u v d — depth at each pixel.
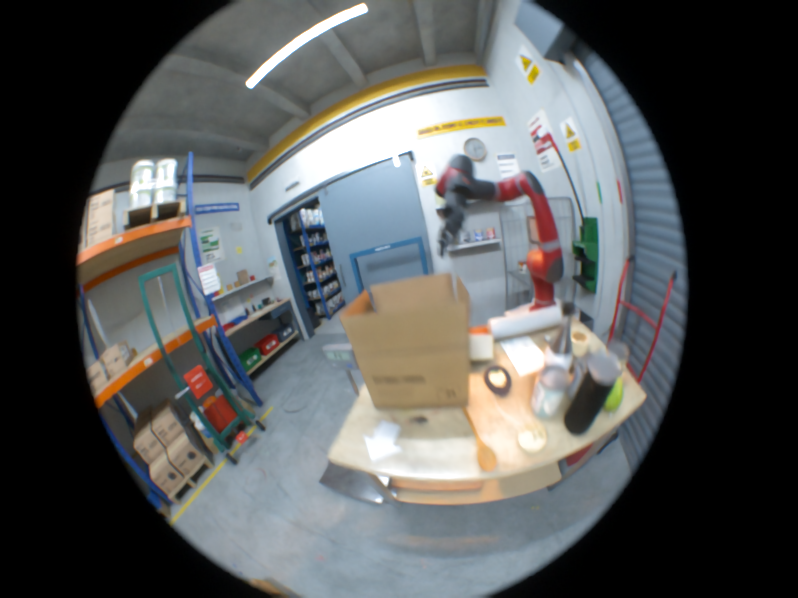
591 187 0.604
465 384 0.440
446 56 1.198
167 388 0.987
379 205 2.193
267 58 0.743
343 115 1.942
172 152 0.981
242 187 2.664
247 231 2.847
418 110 1.684
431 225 2.140
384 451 0.390
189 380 0.815
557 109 0.548
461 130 1.633
